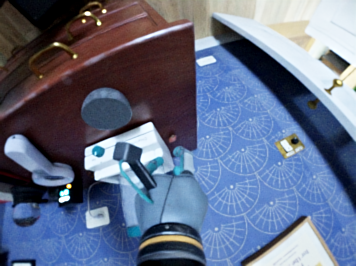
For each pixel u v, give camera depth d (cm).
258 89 72.8
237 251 40.3
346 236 32.5
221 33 106.6
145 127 28.6
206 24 96.0
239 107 68.9
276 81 73.8
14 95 21.5
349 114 35.1
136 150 11.5
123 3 40.2
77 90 16.9
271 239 39.8
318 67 56.8
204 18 91.2
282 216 42.7
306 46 146.6
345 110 36.0
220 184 52.9
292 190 46.1
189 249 7.8
